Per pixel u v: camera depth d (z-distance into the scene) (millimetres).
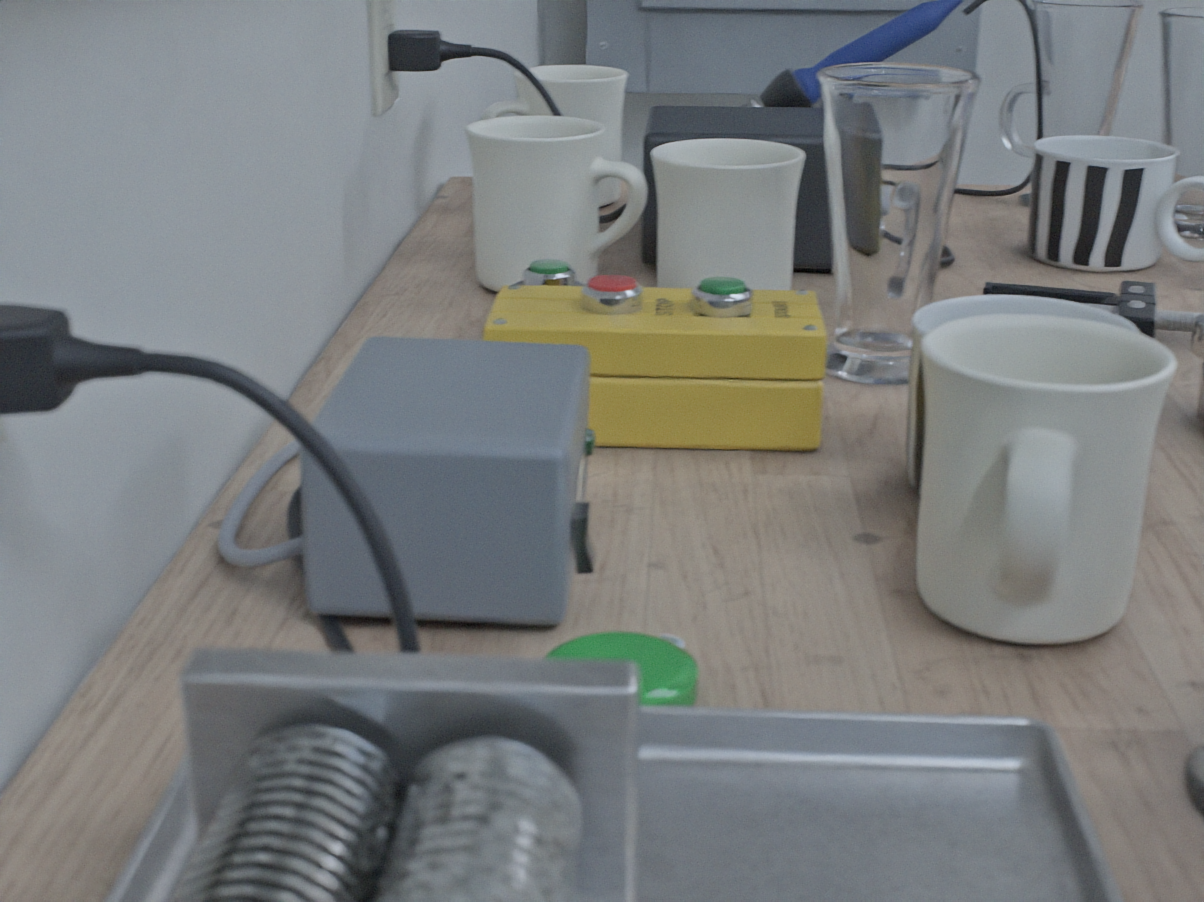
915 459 652
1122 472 516
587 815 351
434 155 1247
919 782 446
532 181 917
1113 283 987
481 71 1517
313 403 769
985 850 417
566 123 975
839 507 652
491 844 302
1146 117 2174
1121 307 855
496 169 920
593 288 716
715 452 710
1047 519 485
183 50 621
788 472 688
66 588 515
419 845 304
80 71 516
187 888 295
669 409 705
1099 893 384
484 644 539
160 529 608
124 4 555
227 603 567
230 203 691
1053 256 1020
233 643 539
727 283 716
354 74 941
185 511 639
